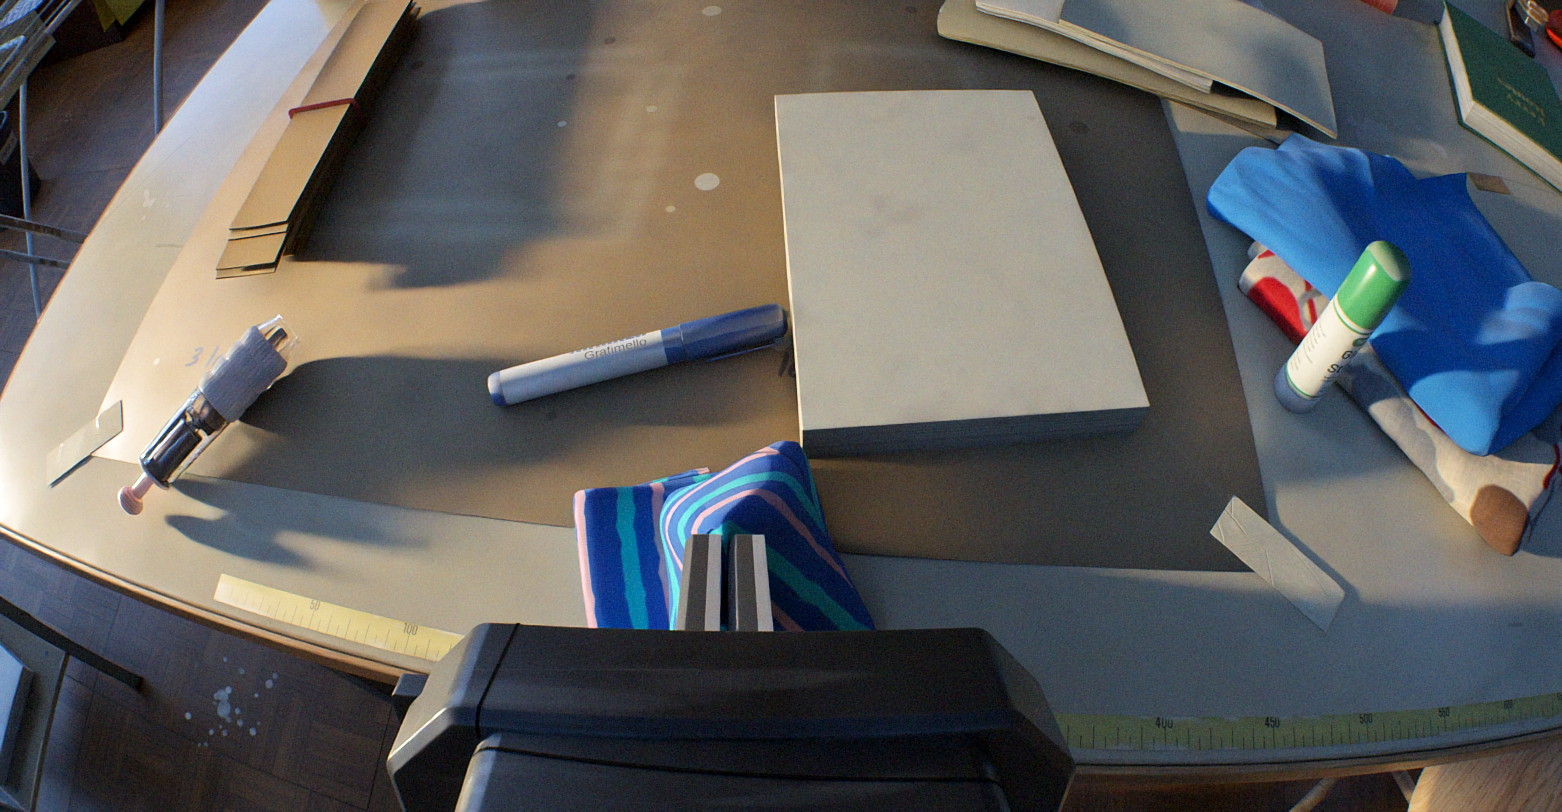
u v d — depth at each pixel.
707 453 0.342
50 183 1.721
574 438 0.346
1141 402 0.324
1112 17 0.480
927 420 0.321
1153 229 0.407
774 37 0.499
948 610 0.305
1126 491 0.328
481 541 0.322
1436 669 0.276
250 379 0.343
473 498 0.332
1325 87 0.461
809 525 0.244
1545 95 0.485
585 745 0.114
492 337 0.376
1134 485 0.330
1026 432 0.333
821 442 0.329
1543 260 0.409
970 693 0.126
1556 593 0.286
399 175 0.442
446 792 0.120
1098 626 0.299
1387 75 0.511
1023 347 0.339
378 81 0.484
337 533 0.324
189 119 0.502
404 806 0.122
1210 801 0.918
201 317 0.391
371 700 1.009
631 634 0.136
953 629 0.141
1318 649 0.287
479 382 0.363
